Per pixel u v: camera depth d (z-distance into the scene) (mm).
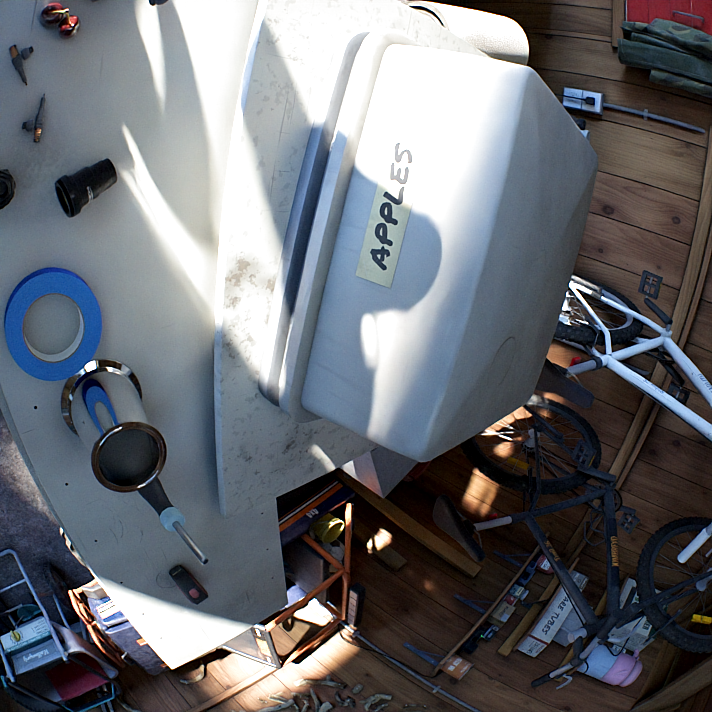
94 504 477
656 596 891
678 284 1551
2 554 1080
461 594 2112
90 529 476
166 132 430
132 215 434
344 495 1858
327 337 532
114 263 434
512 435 2323
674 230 1514
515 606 2004
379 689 1508
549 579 2170
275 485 685
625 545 1915
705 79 1120
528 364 658
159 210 459
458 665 1471
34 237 347
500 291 478
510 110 395
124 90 371
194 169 475
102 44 327
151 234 461
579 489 2084
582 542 2018
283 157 504
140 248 455
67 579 1395
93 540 482
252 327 554
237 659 1572
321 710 1319
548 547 1203
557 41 1616
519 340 583
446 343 447
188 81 425
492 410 596
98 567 493
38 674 822
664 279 1594
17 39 248
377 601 2057
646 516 1810
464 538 1250
